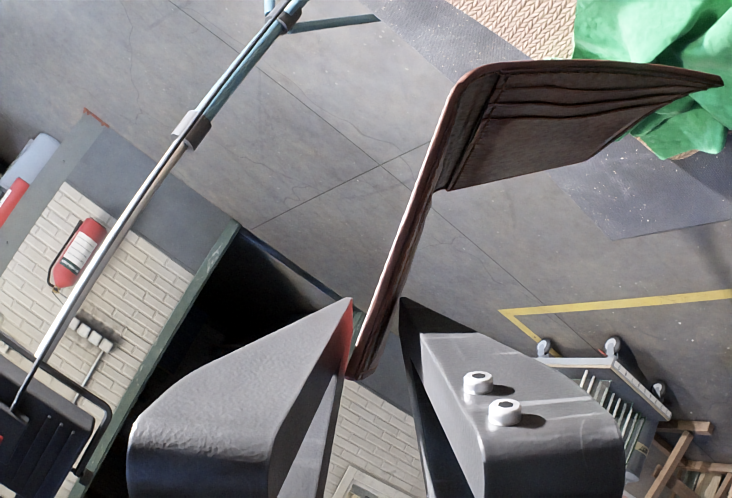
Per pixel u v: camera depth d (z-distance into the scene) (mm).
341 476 3880
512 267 2541
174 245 3520
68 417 711
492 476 68
